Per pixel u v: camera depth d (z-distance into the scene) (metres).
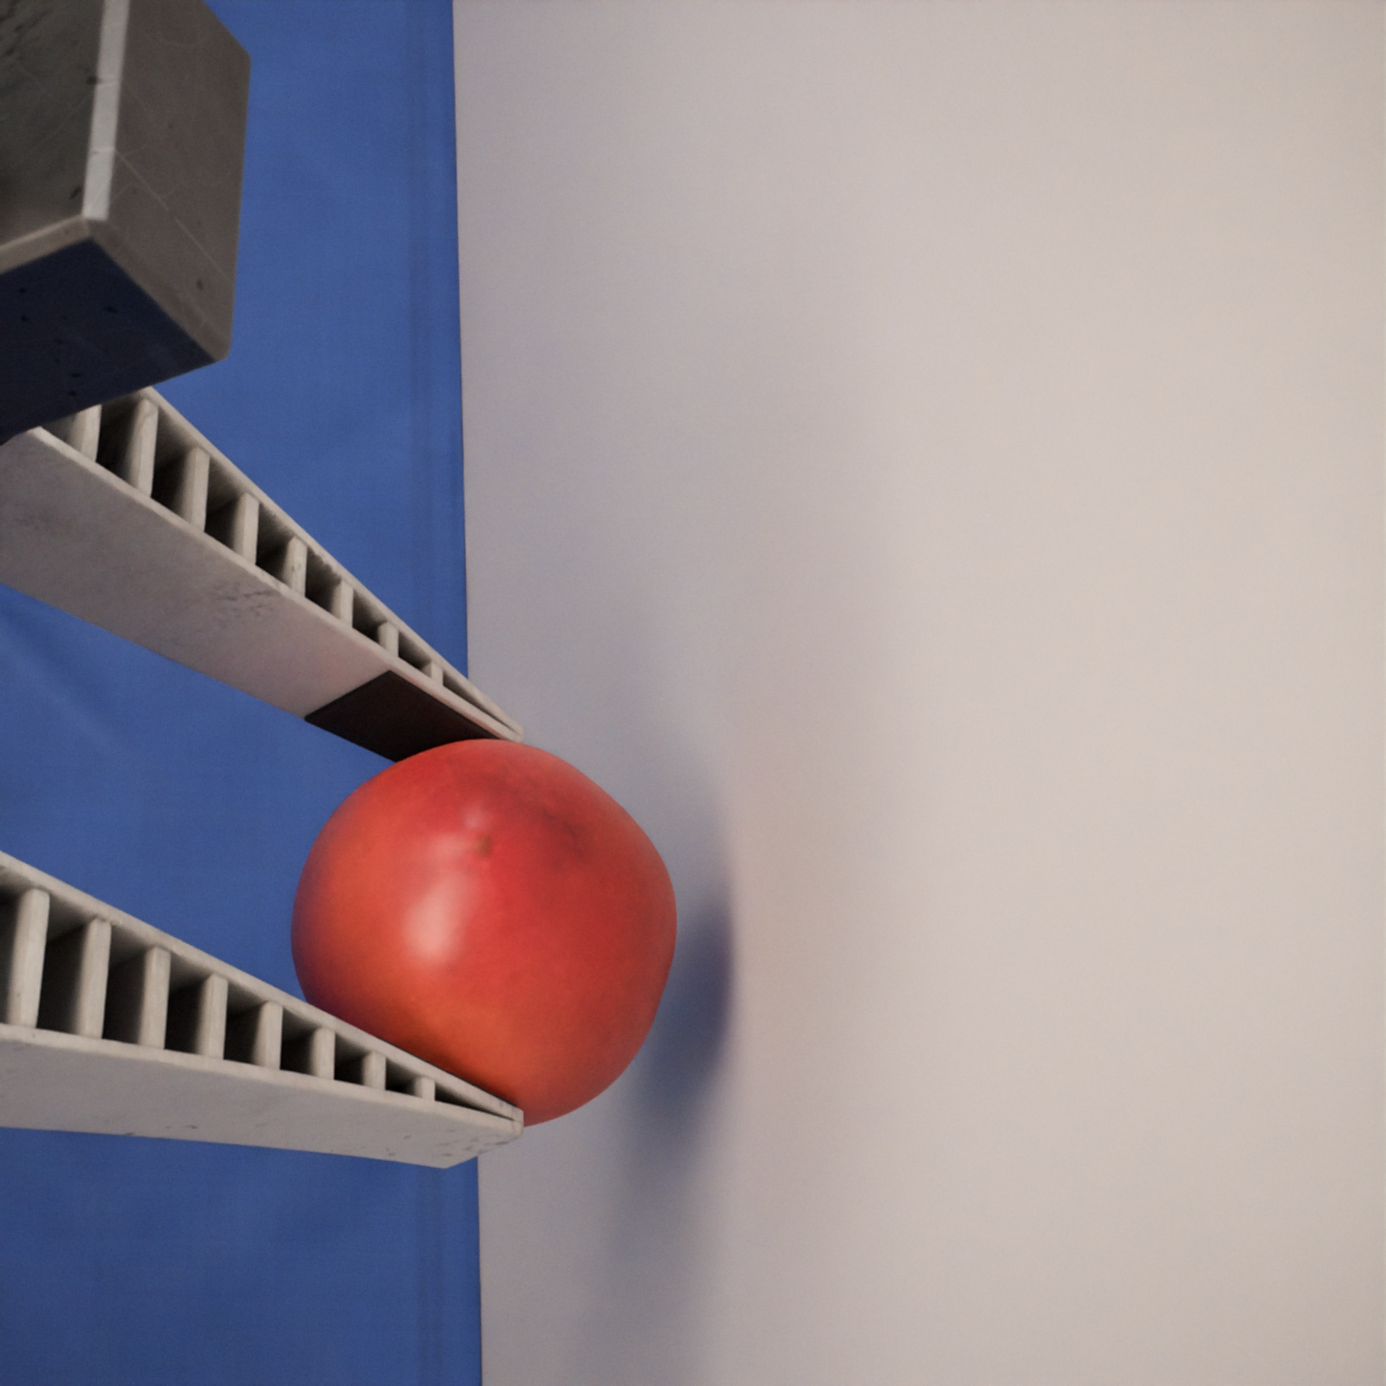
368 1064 0.374
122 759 0.693
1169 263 0.274
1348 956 0.226
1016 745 0.308
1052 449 0.303
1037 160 0.314
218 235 0.276
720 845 0.441
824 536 0.392
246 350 0.768
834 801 0.378
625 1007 0.398
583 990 0.392
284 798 0.697
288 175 0.805
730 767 0.438
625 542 0.533
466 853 0.390
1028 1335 0.292
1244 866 0.247
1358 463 0.231
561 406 0.615
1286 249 0.247
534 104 0.682
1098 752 0.284
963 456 0.333
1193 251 0.268
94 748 0.693
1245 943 0.246
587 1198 0.526
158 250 0.264
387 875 0.392
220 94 0.284
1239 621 0.252
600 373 0.571
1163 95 0.279
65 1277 0.622
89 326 0.267
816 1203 0.374
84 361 0.271
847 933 0.368
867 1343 0.347
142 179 0.265
